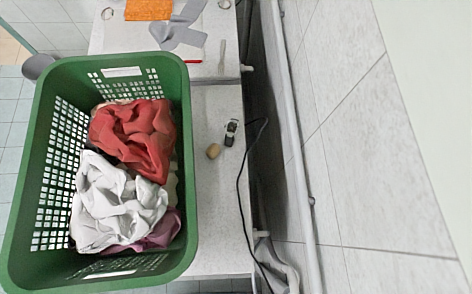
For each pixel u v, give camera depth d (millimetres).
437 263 274
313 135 612
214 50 952
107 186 589
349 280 462
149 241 691
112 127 641
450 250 259
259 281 1568
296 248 786
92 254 699
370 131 380
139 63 667
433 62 268
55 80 650
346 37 440
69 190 656
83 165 608
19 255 504
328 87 519
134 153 623
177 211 702
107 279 478
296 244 784
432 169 274
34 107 595
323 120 550
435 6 266
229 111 862
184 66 638
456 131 246
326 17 516
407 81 304
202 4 1027
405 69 306
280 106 926
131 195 588
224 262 699
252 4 1345
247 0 1394
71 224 584
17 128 1915
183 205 748
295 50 726
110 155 696
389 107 337
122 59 650
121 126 671
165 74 710
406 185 311
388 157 342
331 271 536
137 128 639
